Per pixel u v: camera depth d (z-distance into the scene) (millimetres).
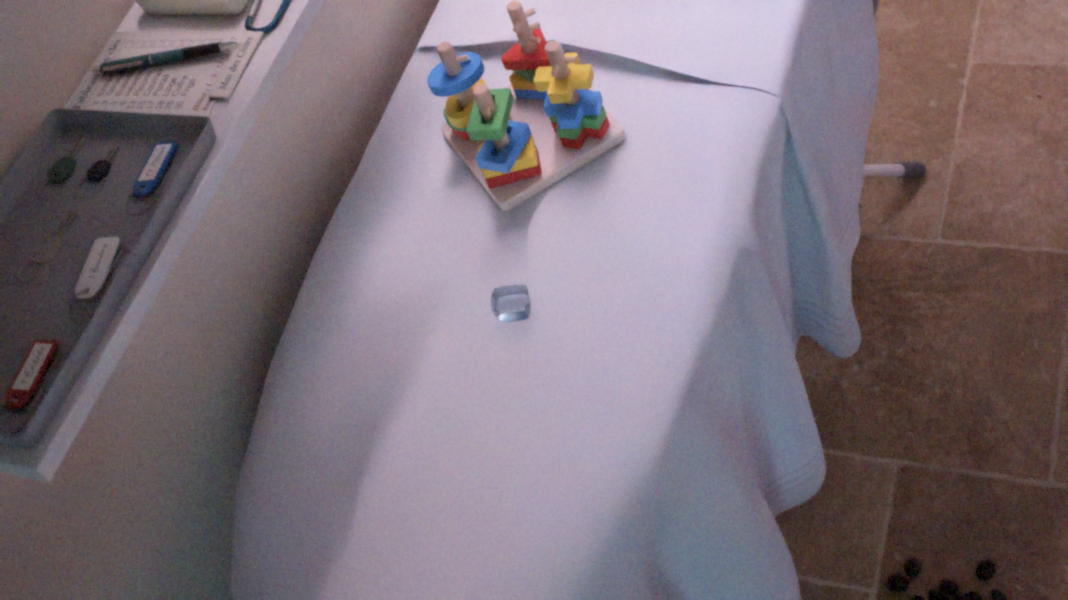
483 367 1288
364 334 1359
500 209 1414
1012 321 2146
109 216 1065
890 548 1968
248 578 1209
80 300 1013
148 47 1204
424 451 1246
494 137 1349
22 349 997
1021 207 2280
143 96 1159
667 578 1333
